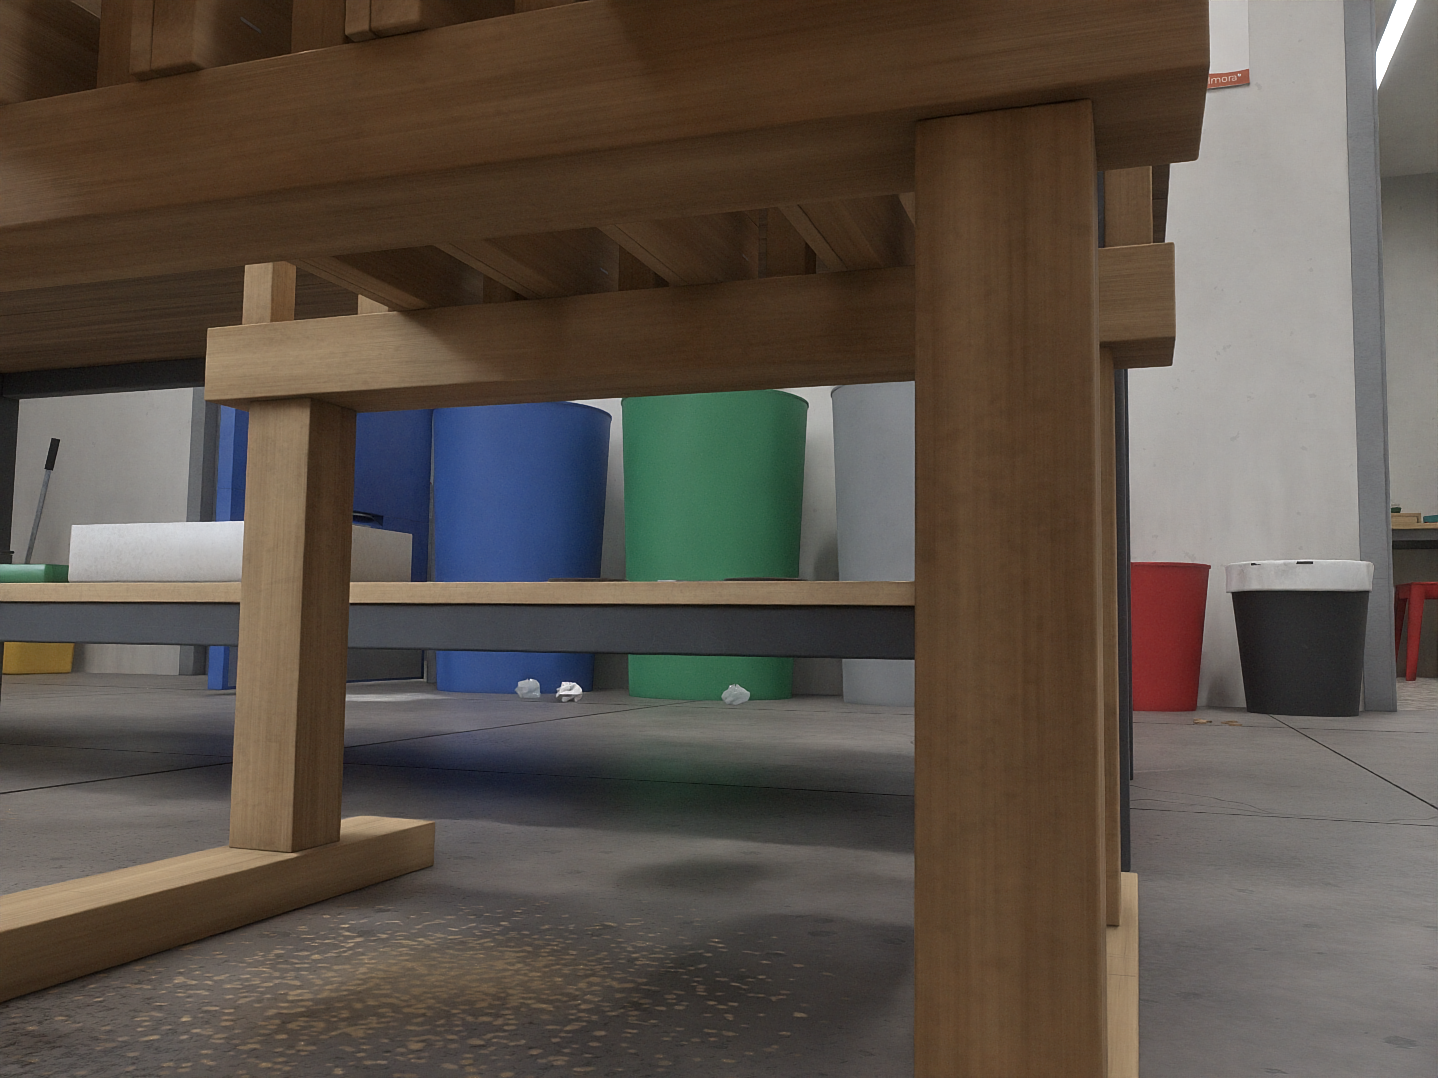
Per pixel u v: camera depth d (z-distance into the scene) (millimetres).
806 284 600
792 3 322
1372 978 565
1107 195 573
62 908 541
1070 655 292
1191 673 2754
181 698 2703
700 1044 461
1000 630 298
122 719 2058
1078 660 291
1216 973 570
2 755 1457
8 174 414
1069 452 296
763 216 1201
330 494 720
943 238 311
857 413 2869
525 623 984
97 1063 432
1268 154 3052
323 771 710
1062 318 299
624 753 1589
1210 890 761
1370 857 888
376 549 1190
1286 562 2632
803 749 1682
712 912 681
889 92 311
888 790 1240
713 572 2942
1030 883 291
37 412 4377
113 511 4219
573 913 674
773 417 3008
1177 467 3063
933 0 309
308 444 702
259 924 639
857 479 2866
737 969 565
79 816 995
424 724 2041
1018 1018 289
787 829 979
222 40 398
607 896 719
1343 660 2621
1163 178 1088
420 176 361
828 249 562
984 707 298
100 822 966
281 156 375
